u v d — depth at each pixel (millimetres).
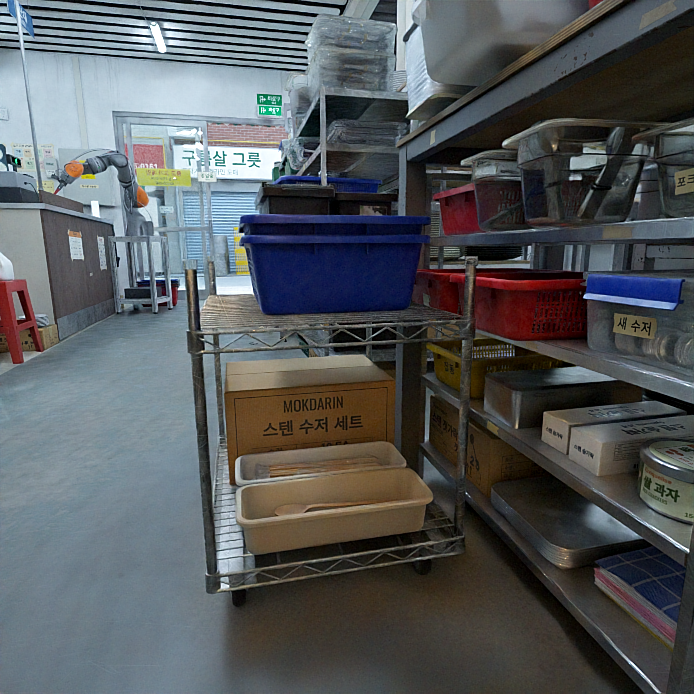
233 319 736
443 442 1134
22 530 1026
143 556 935
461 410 744
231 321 713
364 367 1110
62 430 1605
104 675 672
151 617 779
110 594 832
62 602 814
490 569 889
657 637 597
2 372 2398
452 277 820
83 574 884
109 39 4770
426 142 943
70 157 5213
